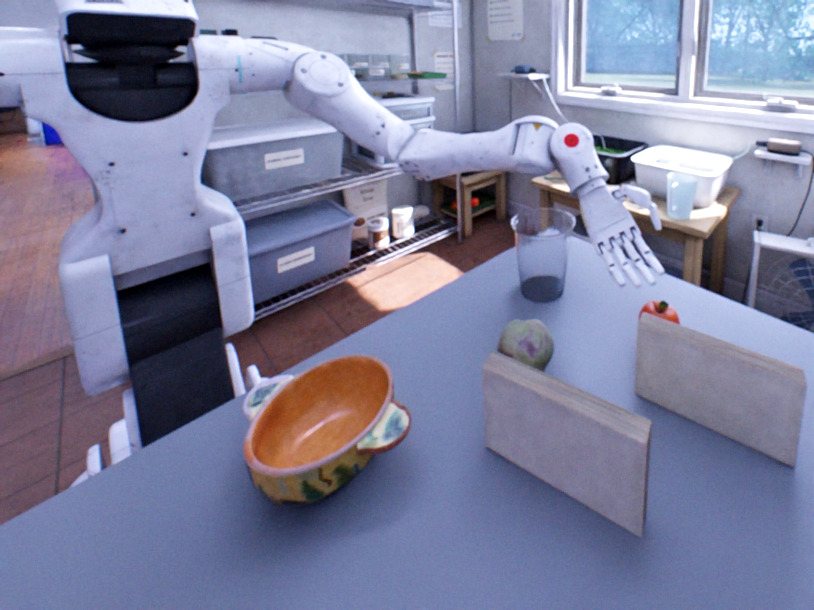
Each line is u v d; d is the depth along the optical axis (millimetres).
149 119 548
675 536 330
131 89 527
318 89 672
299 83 659
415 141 810
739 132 1739
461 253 2264
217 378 625
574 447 346
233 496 354
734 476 378
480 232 2534
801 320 1466
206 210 614
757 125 1672
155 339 582
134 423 556
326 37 2057
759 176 1706
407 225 2174
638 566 310
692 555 317
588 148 638
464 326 580
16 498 1000
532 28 2466
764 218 1708
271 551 316
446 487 364
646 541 326
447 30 2674
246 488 361
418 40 2501
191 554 313
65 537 323
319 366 424
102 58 498
